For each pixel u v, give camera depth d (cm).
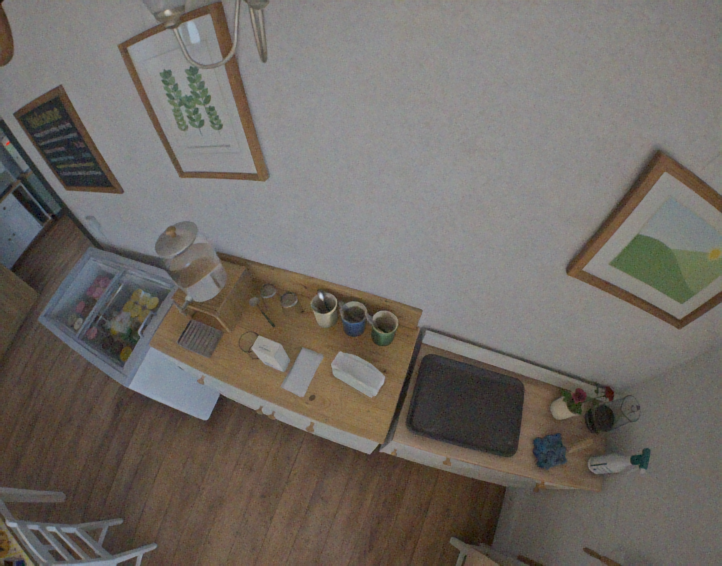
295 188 66.7
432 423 93.9
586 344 79.1
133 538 131.0
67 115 50.9
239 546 138.3
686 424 56.6
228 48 34.3
